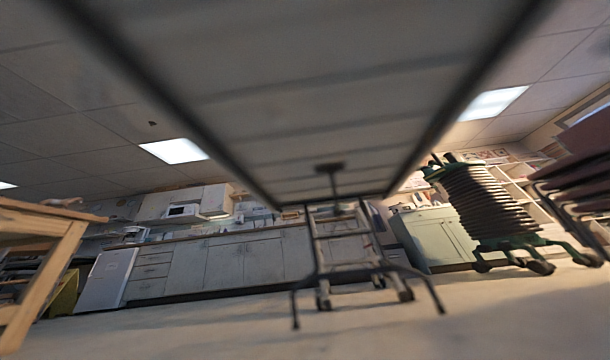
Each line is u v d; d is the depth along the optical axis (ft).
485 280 4.369
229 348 2.123
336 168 2.502
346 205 10.223
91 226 11.379
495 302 2.650
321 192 3.404
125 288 7.315
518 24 1.028
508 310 2.281
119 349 2.535
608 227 7.538
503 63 1.295
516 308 2.317
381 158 2.473
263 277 6.925
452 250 6.795
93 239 10.827
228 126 1.640
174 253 7.885
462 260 6.555
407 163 2.545
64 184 10.373
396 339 1.854
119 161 9.000
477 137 10.517
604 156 3.120
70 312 7.130
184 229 10.529
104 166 9.238
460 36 1.154
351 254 7.036
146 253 8.034
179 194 10.799
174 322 3.800
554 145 9.825
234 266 7.282
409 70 1.293
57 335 3.875
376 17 1.015
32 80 5.230
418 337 1.841
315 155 2.230
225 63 1.150
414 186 10.439
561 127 9.375
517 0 1.013
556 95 8.077
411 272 2.703
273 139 1.820
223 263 7.399
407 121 1.789
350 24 1.032
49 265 3.538
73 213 3.935
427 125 1.932
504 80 7.030
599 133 3.892
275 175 2.592
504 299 2.741
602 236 7.252
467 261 6.519
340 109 1.599
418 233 7.285
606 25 5.547
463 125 9.349
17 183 9.775
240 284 6.877
